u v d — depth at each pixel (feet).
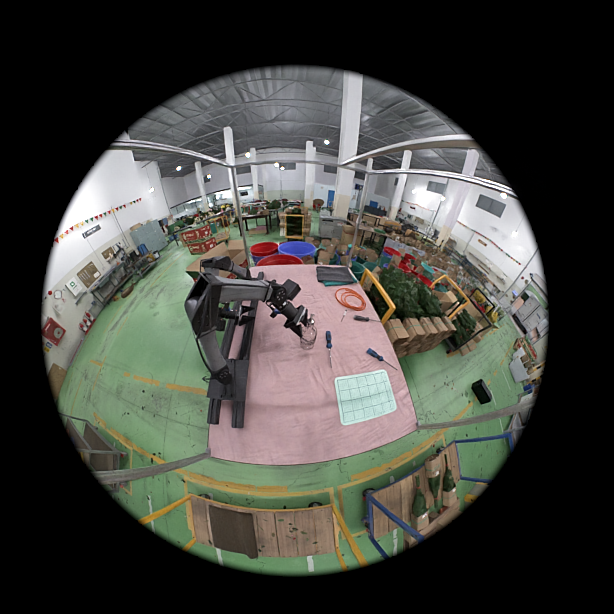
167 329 5.536
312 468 2.579
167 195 28.155
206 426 3.155
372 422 1.436
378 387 1.753
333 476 2.366
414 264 7.768
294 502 1.831
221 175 37.276
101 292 6.481
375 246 13.580
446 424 0.783
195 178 34.412
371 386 1.774
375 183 42.858
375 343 2.269
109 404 2.272
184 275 9.014
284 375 1.922
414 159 14.419
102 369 3.168
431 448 2.233
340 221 11.645
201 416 3.337
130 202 6.847
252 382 1.833
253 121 11.778
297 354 2.146
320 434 1.394
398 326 2.973
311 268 3.856
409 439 2.724
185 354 4.759
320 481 2.287
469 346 3.433
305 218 10.579
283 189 47.905
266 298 1.331
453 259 20.690
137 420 2.495
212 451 1.135
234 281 1.020
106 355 3.803
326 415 1.555
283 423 1.489
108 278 6.660
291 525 1.073
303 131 18.044
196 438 2.820
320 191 37.804
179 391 3.743
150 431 2.444
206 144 15.872
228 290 0.938
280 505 1.746
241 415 1.429
